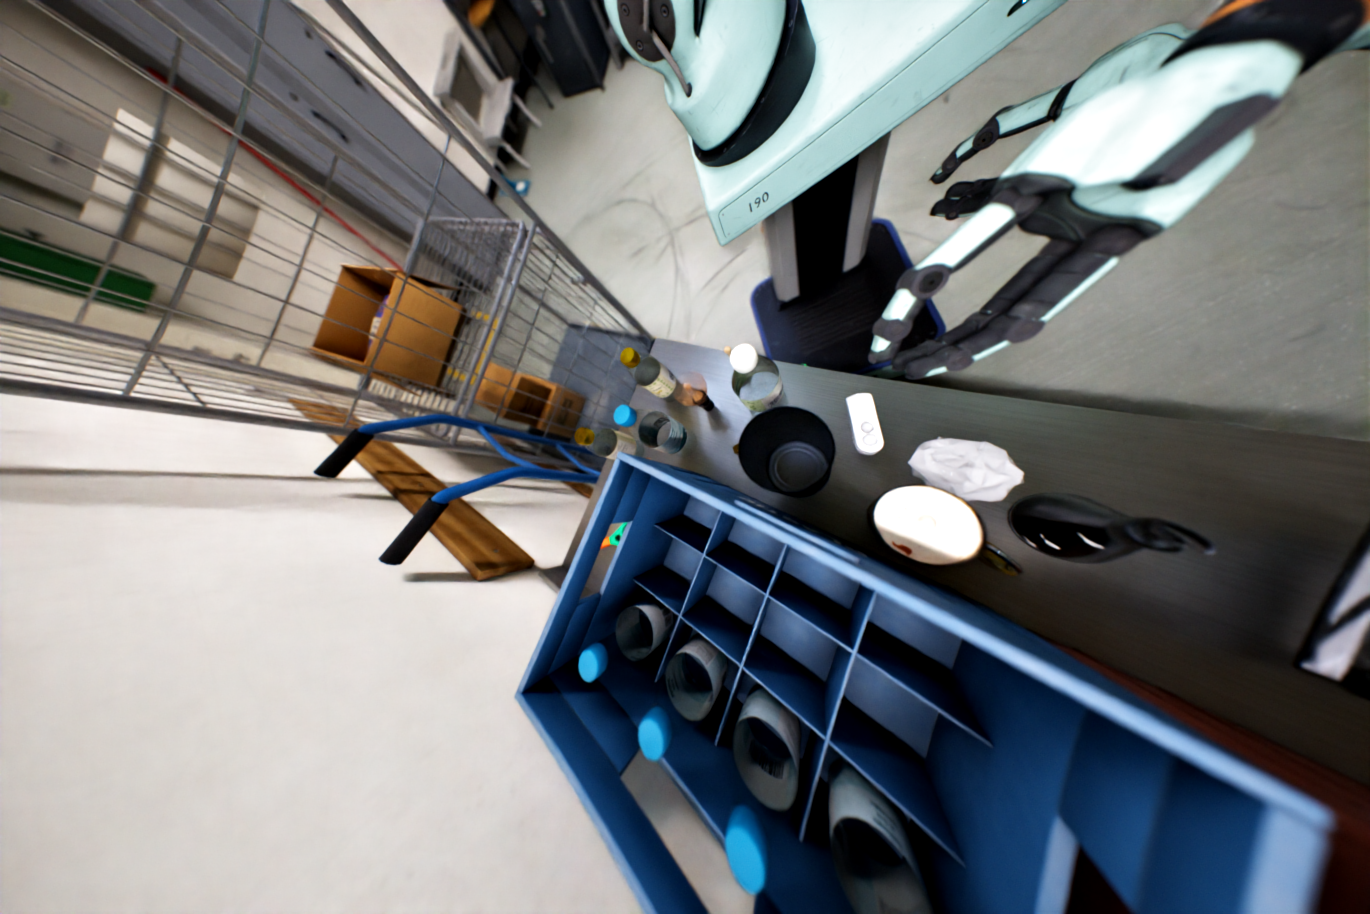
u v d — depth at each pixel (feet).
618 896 1.028
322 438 3.258
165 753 1.023
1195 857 0.608
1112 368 3.364
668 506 1.691
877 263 3.624
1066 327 3.541
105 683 1.135
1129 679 1.025
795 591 1.524
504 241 9.027
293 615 1.442
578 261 3.692
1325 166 3.225
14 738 1.014
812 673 1.480
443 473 3.430
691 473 1.595
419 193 7.507
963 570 1.354
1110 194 0.875
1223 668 1.127
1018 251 3.830
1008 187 0.929
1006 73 4.276
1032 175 0.875
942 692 1.184
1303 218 3.196
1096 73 1.414
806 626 1.517
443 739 1.185
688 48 1.348
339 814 0.984
